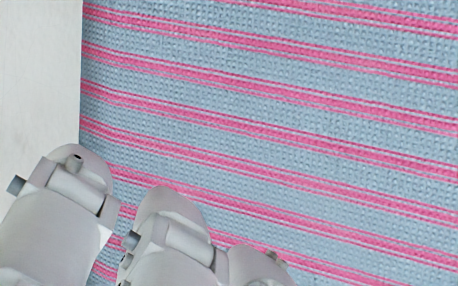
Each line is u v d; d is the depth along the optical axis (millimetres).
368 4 243
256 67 266
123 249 313
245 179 279
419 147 248
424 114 244
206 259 124
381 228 261
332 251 271
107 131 302
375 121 252
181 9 273
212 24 269
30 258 89
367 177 258
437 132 244
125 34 286
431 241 254
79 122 312
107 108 299
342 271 272
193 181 289
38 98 285
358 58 249
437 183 248
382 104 250
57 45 289
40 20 276
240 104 272
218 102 276
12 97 272
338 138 259
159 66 283
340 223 267
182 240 124
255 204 280
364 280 269
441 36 236
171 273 110
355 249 267
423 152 248
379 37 244
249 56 266
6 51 264
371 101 251
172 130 287
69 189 116
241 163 278
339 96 255
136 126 294
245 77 269
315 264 276
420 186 251
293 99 263
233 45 267
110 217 114
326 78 256
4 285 85
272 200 277
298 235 276
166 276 109
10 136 276
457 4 231
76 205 109
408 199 254
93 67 300
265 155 273
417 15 237
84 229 105
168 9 275
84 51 302
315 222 271
